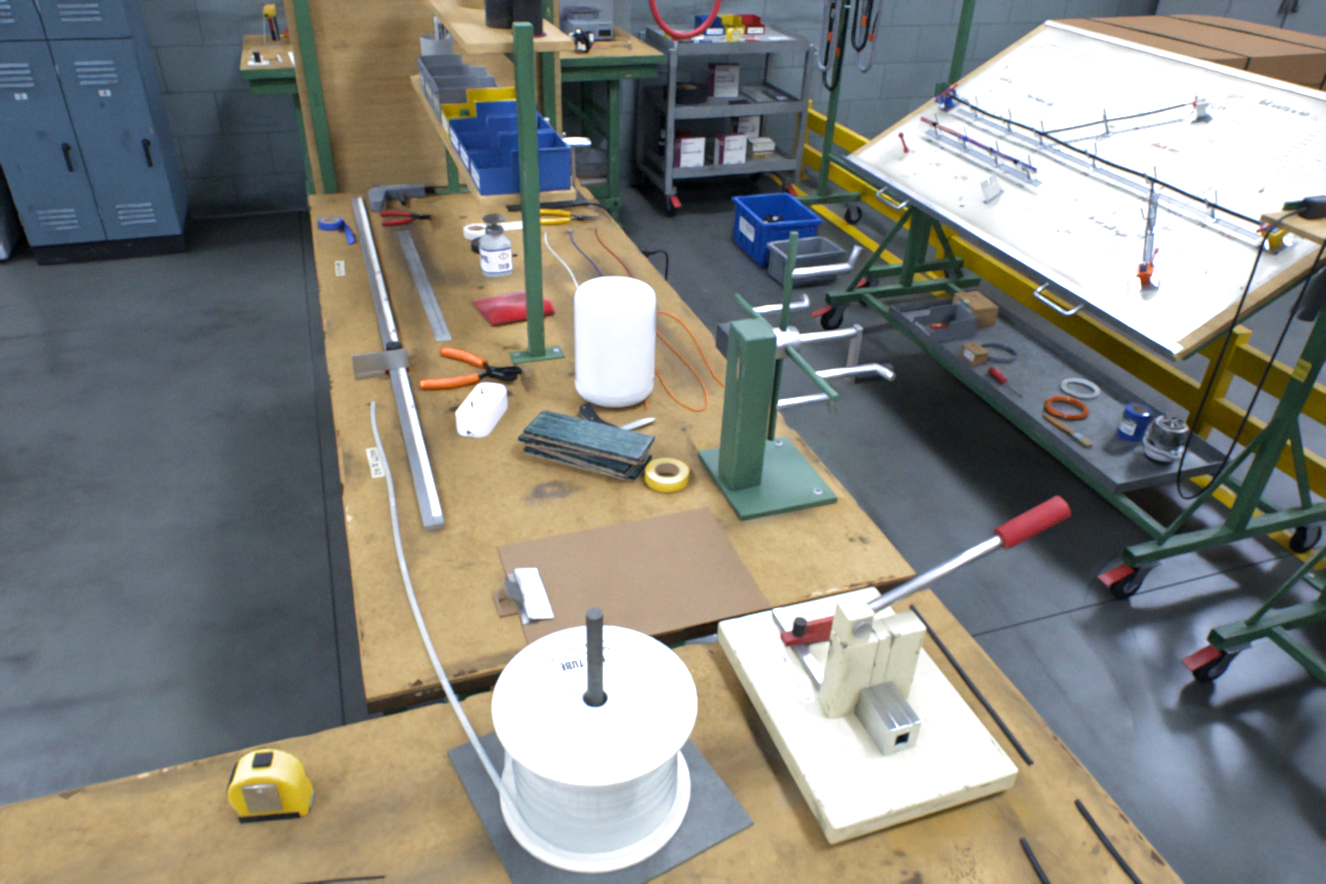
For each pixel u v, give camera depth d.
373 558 1.292
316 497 2.832
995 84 3.309
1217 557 2.734
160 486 2.852
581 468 1.489
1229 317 2.195
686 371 1.768
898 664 1.018
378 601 1.221
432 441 1.540
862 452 3.139
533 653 0.967
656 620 1.204
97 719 2.115
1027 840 0.959
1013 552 2.722
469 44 1.483
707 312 4.014
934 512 2.872
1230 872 1.891
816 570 1.301
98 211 4.140
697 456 1.529
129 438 3.064
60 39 3.924
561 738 0.878
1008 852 0.947
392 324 1.865
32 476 2.873
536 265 1.687
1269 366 2.009
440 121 2.002
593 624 0.856
